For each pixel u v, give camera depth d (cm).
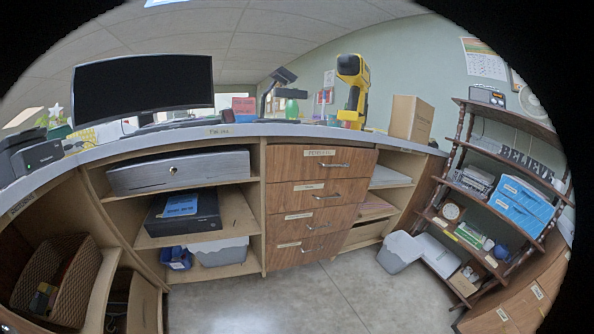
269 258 79.7
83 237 39.2
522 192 22.0
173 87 44.8
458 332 39.3
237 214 79.9
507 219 31.1
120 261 55.9
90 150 27.8
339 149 50.8
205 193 80.2
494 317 21.0
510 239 37.5
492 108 20.2
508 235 39.1
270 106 332.4
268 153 46.1
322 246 81.9
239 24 67.2
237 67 220.3
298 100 223.9
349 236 98.6
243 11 42.1
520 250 27.8
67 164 23.5
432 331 49.0
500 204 34.5
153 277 69.4
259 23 67.1
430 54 33.3
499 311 20.0
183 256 92.0
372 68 86.9
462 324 36.9
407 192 87.4
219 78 288.8
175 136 34.7
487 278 46.7
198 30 68.6
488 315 24.9
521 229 23.4
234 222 74.2
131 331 35.1
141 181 40.6
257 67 225.6
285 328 66.3
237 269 89.6
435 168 76.5
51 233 35.6
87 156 28.3
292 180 54.4
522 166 19.1
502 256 37.0
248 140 44.8
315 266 103.2
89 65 15.7
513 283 22.9
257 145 48.7
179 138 35.4
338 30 68.7
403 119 53.8
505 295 22.7
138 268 61.4
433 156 68.8
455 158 68.0
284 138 47.0
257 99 407.9
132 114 41.8
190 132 35.3
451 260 72.5
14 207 9.7
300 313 74.0
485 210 55.2
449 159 57.6
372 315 68.5
